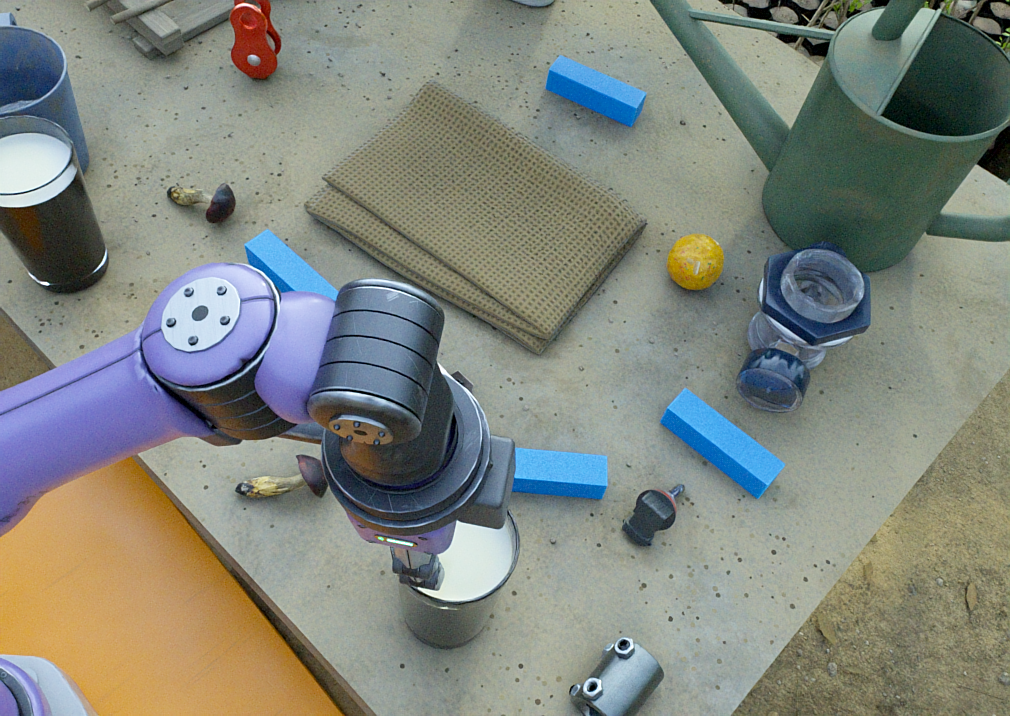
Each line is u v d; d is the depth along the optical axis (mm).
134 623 781
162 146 858
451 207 822
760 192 888
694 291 822
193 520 705
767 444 749
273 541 676
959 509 1636
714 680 650
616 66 963
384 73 927
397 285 305
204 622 786
